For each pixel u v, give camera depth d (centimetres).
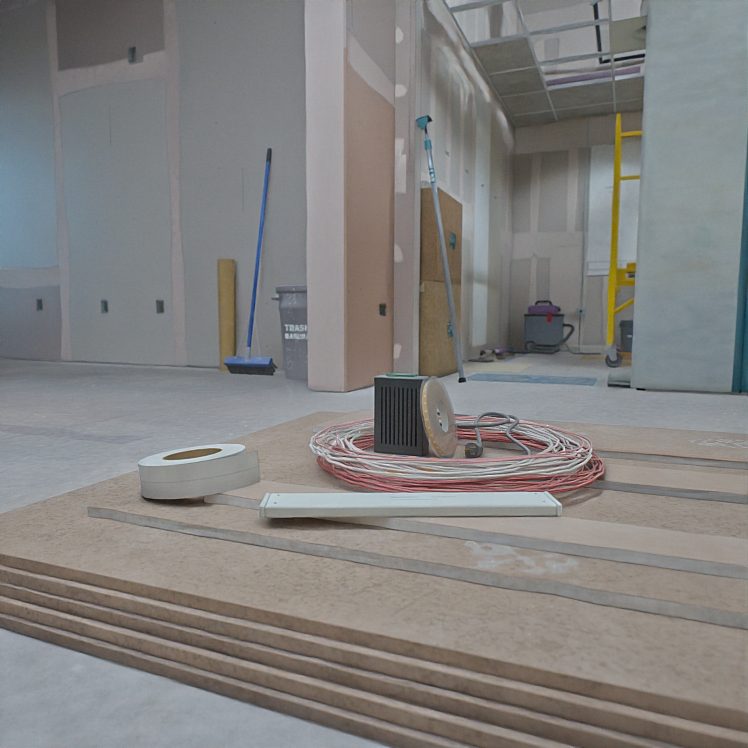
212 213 438.7
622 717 48.1
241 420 222.2
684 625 58.8
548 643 55.5
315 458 121.7
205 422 217.8
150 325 471.8
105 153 474.9
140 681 62.6
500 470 94.4
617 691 49.2
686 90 292.9
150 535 82.8
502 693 51.7
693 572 67.3
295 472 110.6
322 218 298.3
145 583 67.8
